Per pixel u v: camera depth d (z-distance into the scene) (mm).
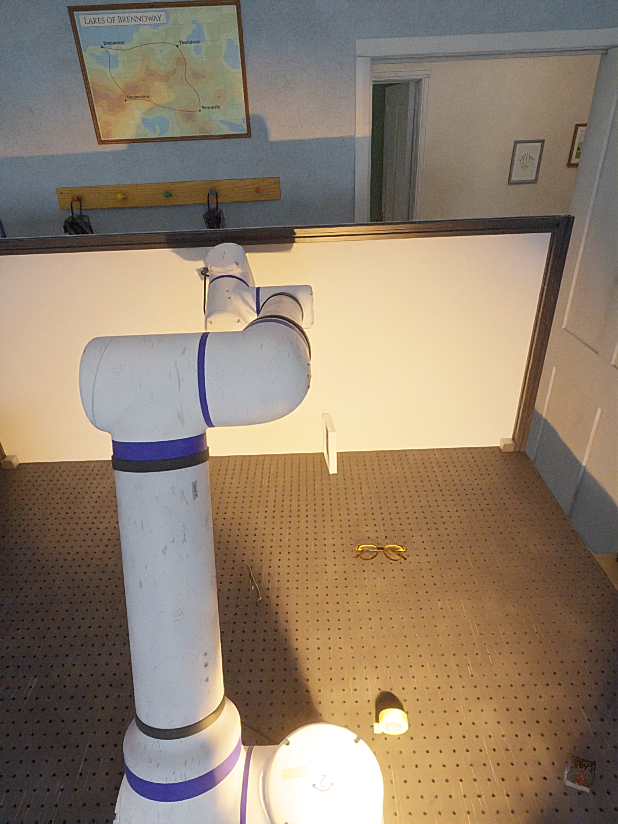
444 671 1115
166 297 1562
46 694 1107
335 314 1592
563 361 2220
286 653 1168
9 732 1040
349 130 1896
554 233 1456
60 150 1886
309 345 752
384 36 1758
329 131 1895
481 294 1561
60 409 1760
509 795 911
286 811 651
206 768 644
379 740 999
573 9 1744
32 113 1824
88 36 1710
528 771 942
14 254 1457
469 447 1843
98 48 1728
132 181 1949
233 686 1105
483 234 1433
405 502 1599
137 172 1934
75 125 1849
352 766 693
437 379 1707
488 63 3154
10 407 1756
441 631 1201
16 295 1558
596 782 922
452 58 1835
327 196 2007
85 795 937
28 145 1874
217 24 1709
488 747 980
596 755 960
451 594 1291
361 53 1770
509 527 1487
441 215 3592
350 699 1071
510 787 921
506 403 1754
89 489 1721
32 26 1701
